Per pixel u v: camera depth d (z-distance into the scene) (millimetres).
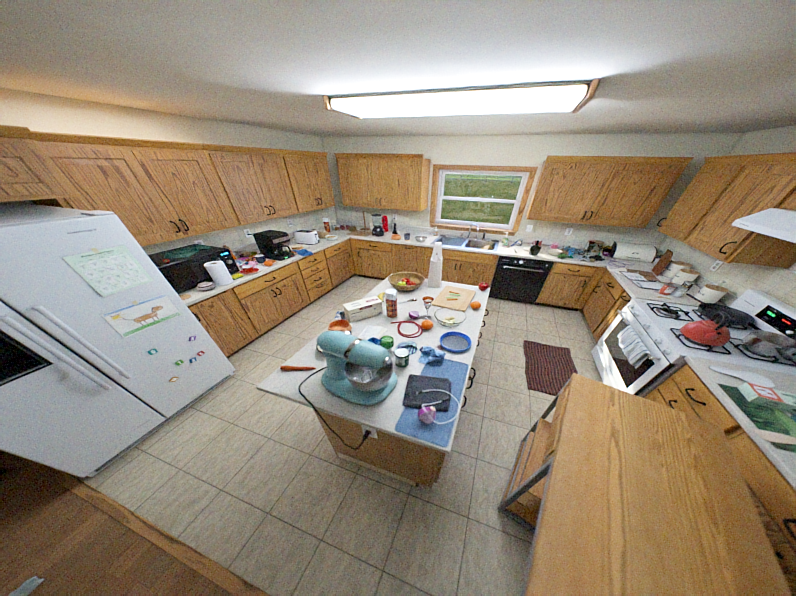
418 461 1152
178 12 591
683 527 672
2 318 969
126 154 1540
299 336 2641
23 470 1464
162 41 740
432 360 1305
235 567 1134
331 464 1529
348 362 1085
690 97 1178
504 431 1743
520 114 1652
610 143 2511
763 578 591
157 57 858
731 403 1107
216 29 664
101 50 812
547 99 1049
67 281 1133
